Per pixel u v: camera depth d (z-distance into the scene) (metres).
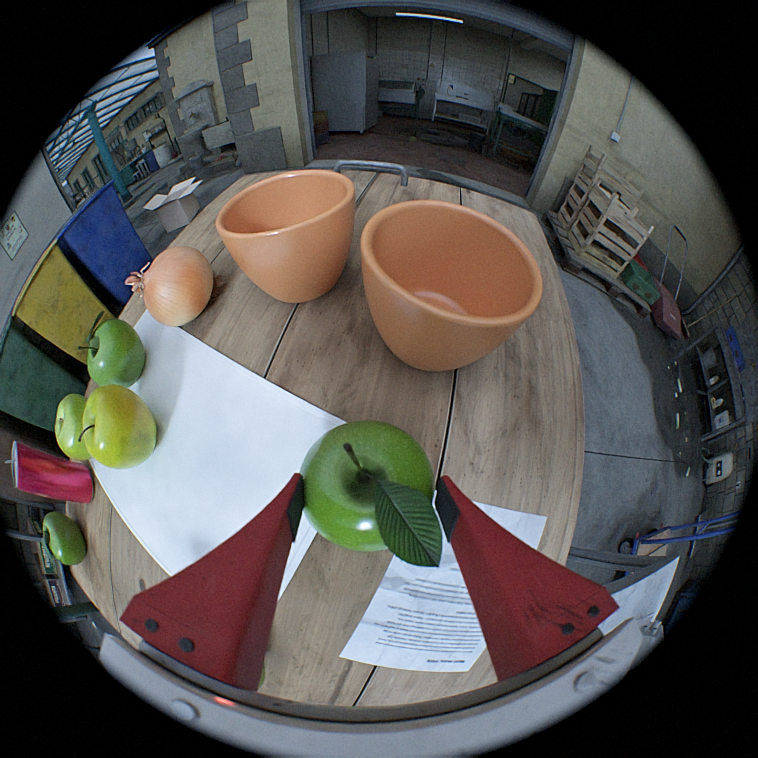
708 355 0.789
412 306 0.117
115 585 0.093
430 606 0.131
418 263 0.207
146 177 3.476
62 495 0.085
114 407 0.118
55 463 0.090
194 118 1.906
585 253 1.234
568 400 0.198
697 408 0.905
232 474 0.171
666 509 0.620
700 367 1.059
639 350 1.151
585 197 1.052
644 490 0.741
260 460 0.177
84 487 0.125
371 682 0.090
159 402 0.192
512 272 0.157
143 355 0.198
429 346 0.141
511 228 0.309
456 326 0.116
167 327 0.228
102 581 0.086
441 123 3.562
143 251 1.160
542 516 0.156
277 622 0.120
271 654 0.101
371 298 0.147
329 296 0.241
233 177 2.051
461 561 0.076
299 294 0.214
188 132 2.114
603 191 0.875
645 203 0.859
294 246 0.155
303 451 0.181
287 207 0.217
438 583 0.140
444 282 0.220
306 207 0.222
